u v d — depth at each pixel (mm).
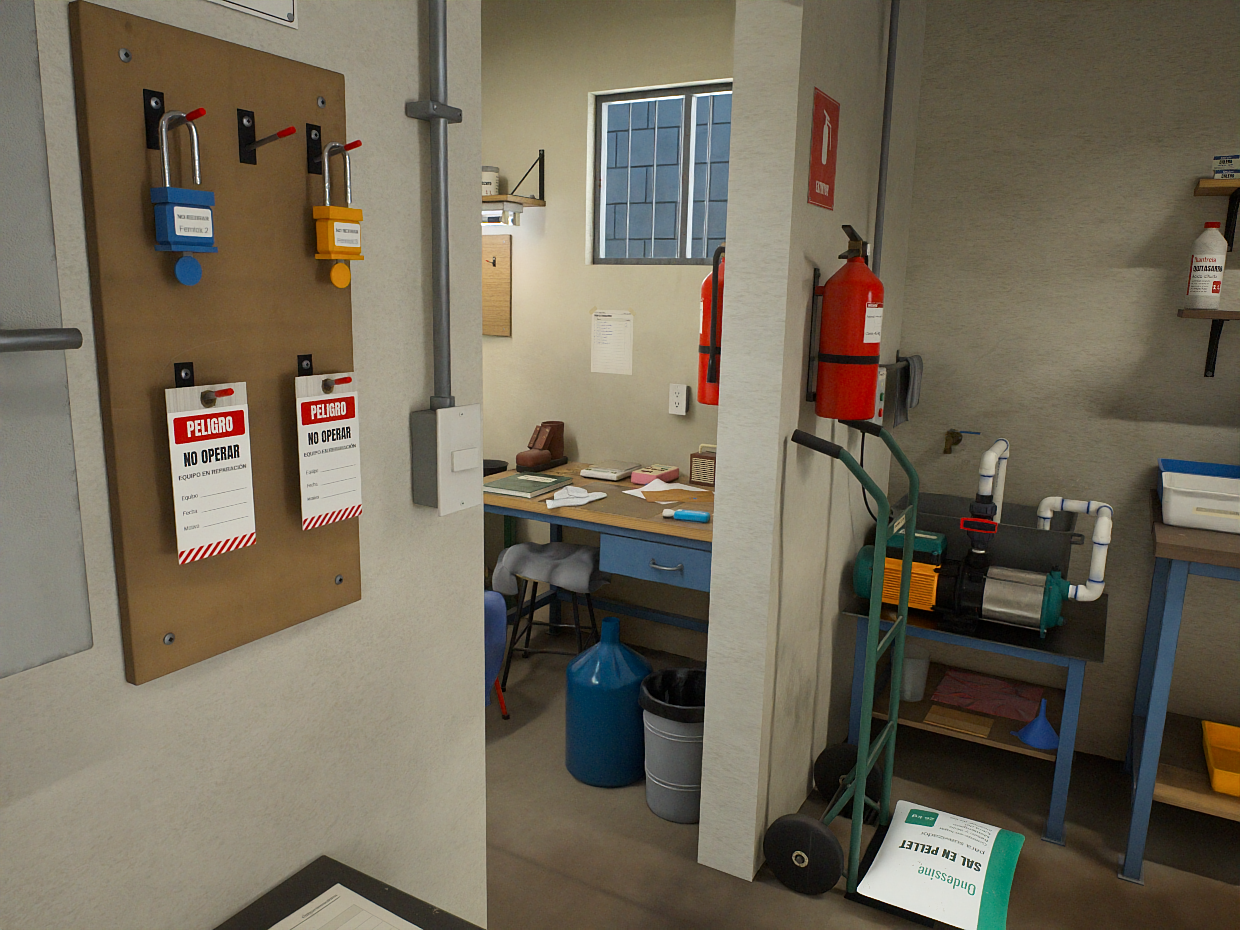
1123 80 2558
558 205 3558
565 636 3783
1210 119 2470
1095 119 2608
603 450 3634
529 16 3489
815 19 1910
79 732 673
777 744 2281
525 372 3765
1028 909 2144
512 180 3647
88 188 622
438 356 941
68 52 610
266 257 750
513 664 3489
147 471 679
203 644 740
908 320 2962
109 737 695
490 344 3833
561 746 2871
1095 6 2562
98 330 642
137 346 660
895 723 2390
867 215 2450
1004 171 2749
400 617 976
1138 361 2651
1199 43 2455
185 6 680
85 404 649
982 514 2429
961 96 2776
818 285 2125
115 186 632
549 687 3295
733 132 1950
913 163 2864
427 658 1024
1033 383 2803
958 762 2824
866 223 2451
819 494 2351
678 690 2609
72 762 671
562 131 3497
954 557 2670
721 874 2254
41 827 655
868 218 2463
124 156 635
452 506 955
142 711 717
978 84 2746
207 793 781
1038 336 2775
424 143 923
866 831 2449
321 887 855
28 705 638
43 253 507
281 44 759
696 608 3534
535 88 3526
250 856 831
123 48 624
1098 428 2732
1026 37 2662
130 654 688
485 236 3738
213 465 696
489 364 3853
